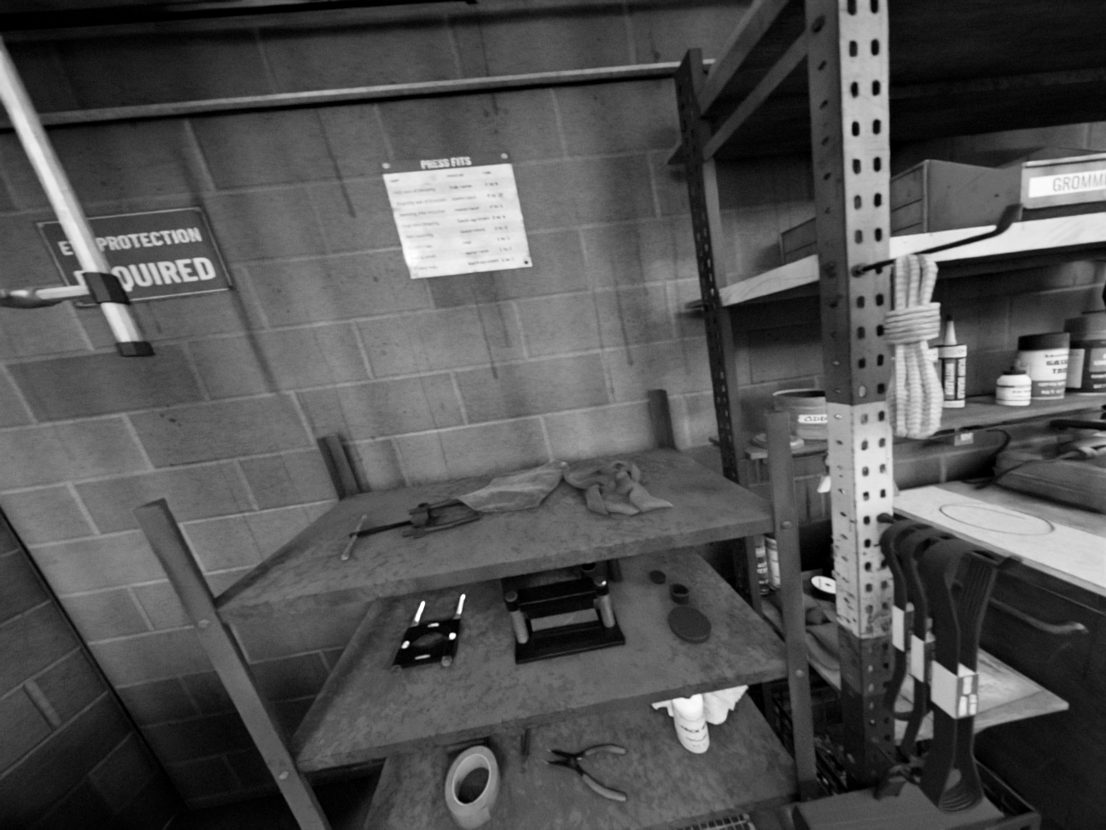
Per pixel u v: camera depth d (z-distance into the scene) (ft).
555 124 2.384
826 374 1.436
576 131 2.405
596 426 2.840
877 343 1.310
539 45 2.287
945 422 2.310
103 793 2.732
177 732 3.055
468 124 2.339
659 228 2.579
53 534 2.628
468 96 2.307
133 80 2.134
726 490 1.906
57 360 2.399
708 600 2.256
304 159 2.295
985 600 1.229
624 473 2.178
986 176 1.425
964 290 2.889
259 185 2.305
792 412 2.373
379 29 2.194
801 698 1.784
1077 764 2.071
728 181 2.556
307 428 2.649
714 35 2.363
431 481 2.809
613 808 1.977
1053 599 2.001
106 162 2.203
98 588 2.747
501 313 2.600
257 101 2.155
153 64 2.128
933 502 2.855
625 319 2.690
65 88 2.115
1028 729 2.270
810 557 3.287
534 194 2.460
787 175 2.585
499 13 2.233
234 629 2.921
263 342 2.493
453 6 2.207
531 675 1.886
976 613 1.253
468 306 2.577
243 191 2.308
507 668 1.949
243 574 2.823
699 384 2.847
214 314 2.429
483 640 2.172
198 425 2.566
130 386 2.473
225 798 3.238
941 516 2.650
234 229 2.339
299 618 2.944
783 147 2.358
